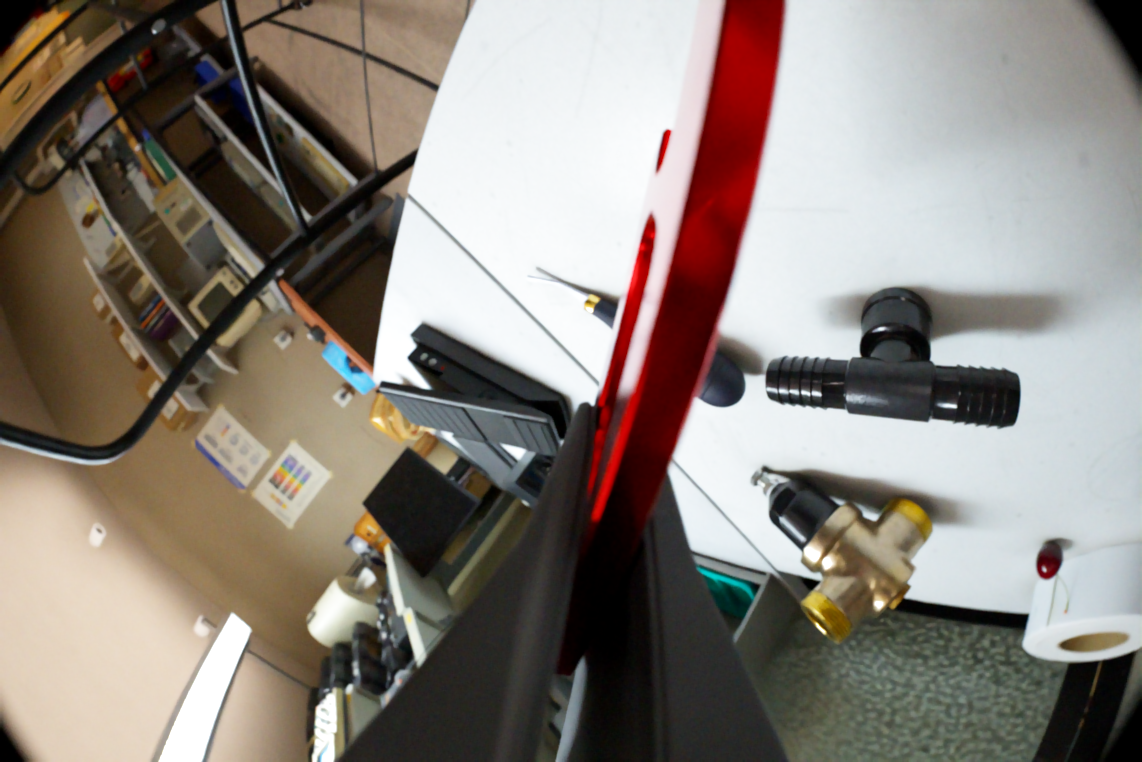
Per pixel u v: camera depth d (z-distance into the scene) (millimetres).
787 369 135
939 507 176
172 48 958
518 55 130
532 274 267
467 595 1553
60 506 739
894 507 192
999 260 74
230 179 1678
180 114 1071
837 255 125
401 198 1655
